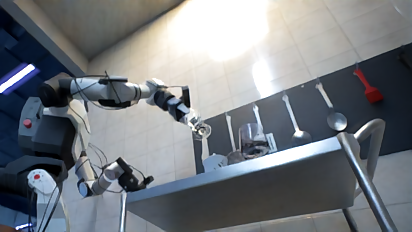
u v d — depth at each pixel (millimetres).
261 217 1050
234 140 1413
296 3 1608
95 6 2427
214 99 1628
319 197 879
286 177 764
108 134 2079
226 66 1697
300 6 1580
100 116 2261
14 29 7100
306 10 1541
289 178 769
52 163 1129
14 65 8905
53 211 942
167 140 1694
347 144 627
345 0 1427
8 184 1085
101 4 2411
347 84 1213
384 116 1075
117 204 1687
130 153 1835
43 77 9334
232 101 1544
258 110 1413
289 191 843
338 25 1382
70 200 1974
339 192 843
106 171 1242
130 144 1878
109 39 2711
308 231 1044
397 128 1033
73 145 1190
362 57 1236
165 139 1708
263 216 1040
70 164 1243
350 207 1004
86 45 2773
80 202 1899
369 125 645
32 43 8175
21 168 1108
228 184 807
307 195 867
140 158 1758
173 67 2001
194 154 1520
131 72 2302
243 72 1595
